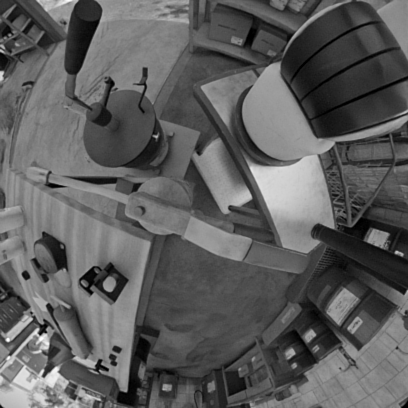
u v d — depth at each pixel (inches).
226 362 65.50
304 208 10.74
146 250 8.08
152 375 56.11
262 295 53.21
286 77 3.88
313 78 2.65
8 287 44.61
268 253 4.16
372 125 2.07
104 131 15.35
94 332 9.39
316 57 2.05
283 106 5.22
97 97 35.87
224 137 9.63
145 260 8.19
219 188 38.14
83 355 7.79
